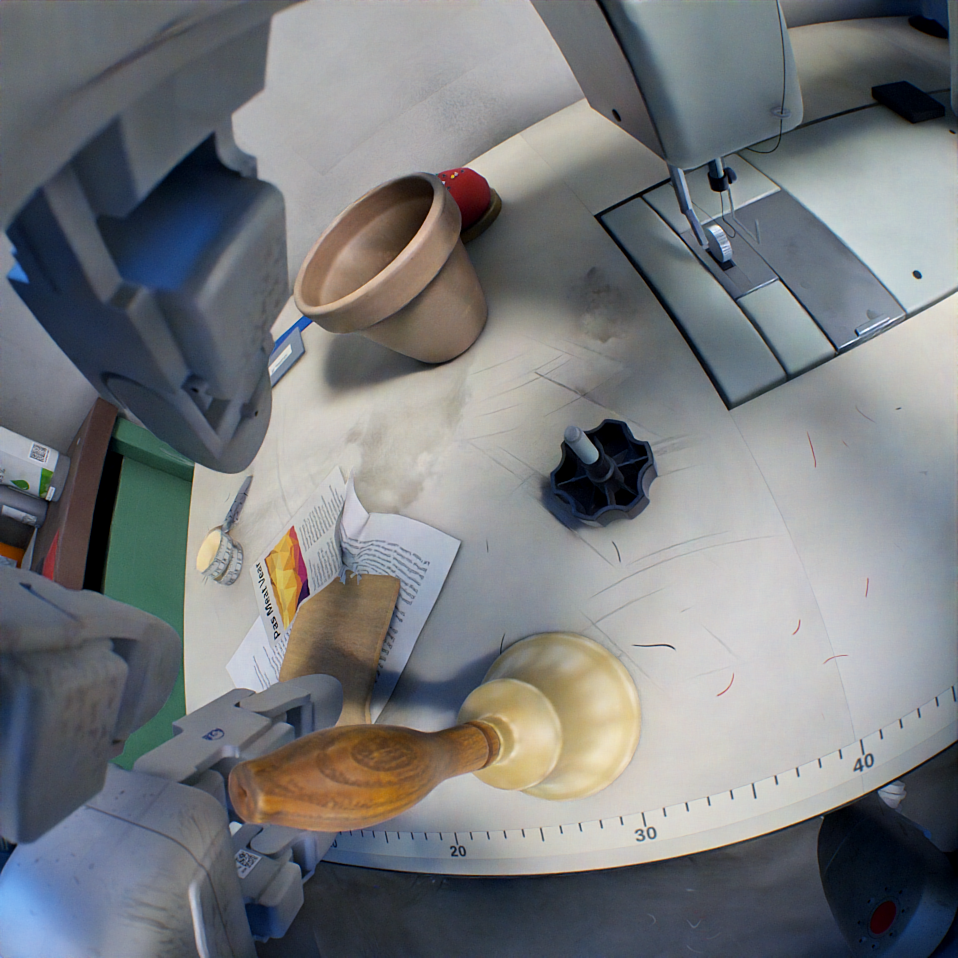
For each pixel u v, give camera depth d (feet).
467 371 0.971
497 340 0.954
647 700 0.573
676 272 0.763
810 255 0.611
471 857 0.610
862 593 0.449
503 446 0.856
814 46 0.667
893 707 0.367
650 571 0.636
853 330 0.541
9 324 1.292
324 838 0.447
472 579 0.799
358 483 1.044
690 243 0.763
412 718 0.767
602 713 0.540
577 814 0.559
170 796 0.207
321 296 0.902
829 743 0.406
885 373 0.496
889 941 0.238
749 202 0.712
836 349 0.559
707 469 0.634
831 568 0.486
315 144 1.186
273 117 1.062
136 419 2.063
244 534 1.258
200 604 1.296
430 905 2.829
